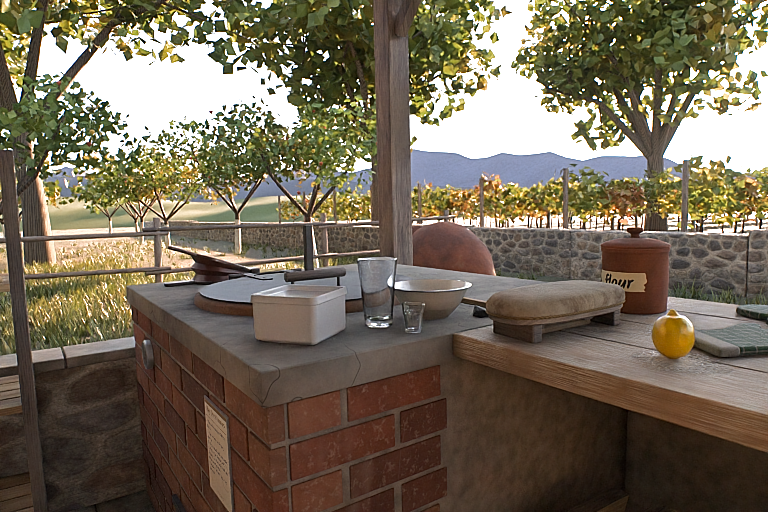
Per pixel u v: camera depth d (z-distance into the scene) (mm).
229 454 1047
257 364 884
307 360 901
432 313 1186
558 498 1346
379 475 1003
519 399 1229
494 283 1739
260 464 907
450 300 1173
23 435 1782
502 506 1221
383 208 2545
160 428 1654
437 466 1093
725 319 1115
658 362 831
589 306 1007
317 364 897
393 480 1024
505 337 1022
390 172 2475
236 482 1034
